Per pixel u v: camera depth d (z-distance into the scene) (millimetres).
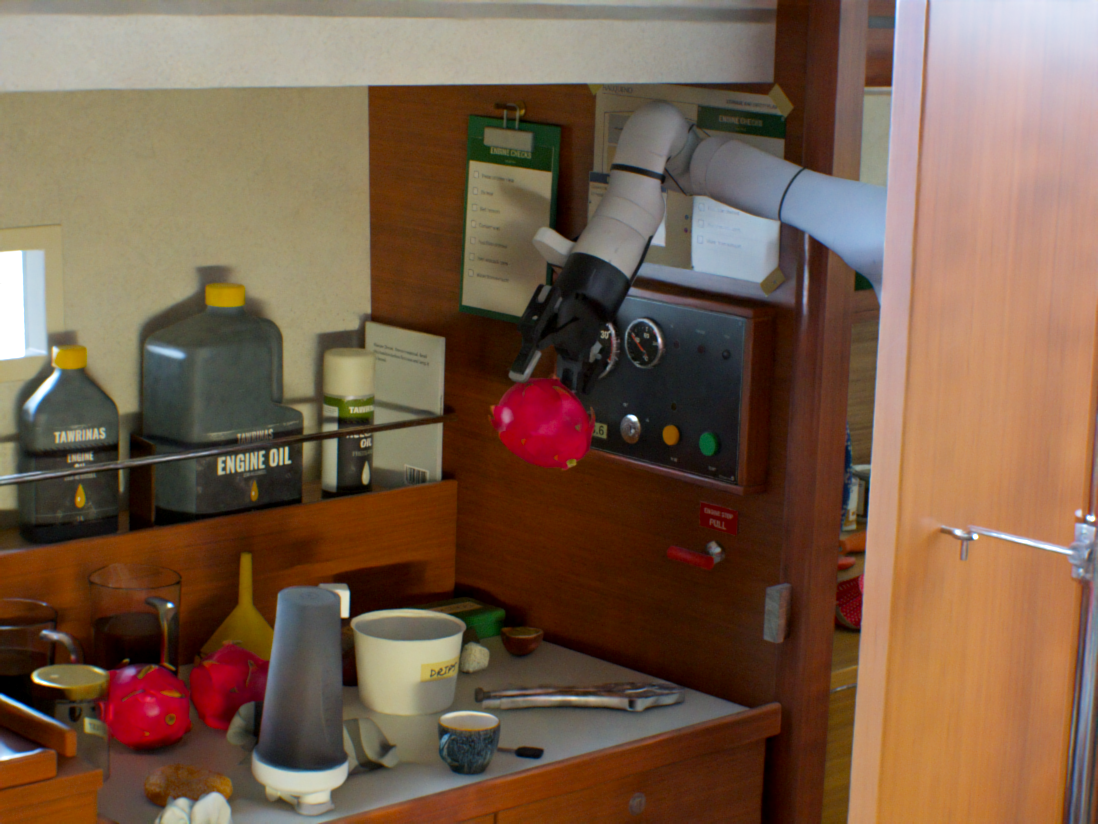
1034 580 1881
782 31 2939
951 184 1743
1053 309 1844
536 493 3314
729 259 3031
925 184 1725
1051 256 1832
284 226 3405
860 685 1802
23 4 2270
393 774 2770
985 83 1751
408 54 2583
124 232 3241
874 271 2739
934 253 1742
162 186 3272
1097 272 1874
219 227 3336
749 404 2983
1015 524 1854
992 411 1814
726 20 2888
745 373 2980
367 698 2982
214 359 3129
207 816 2540
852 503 3814
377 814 2605
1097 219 1863
